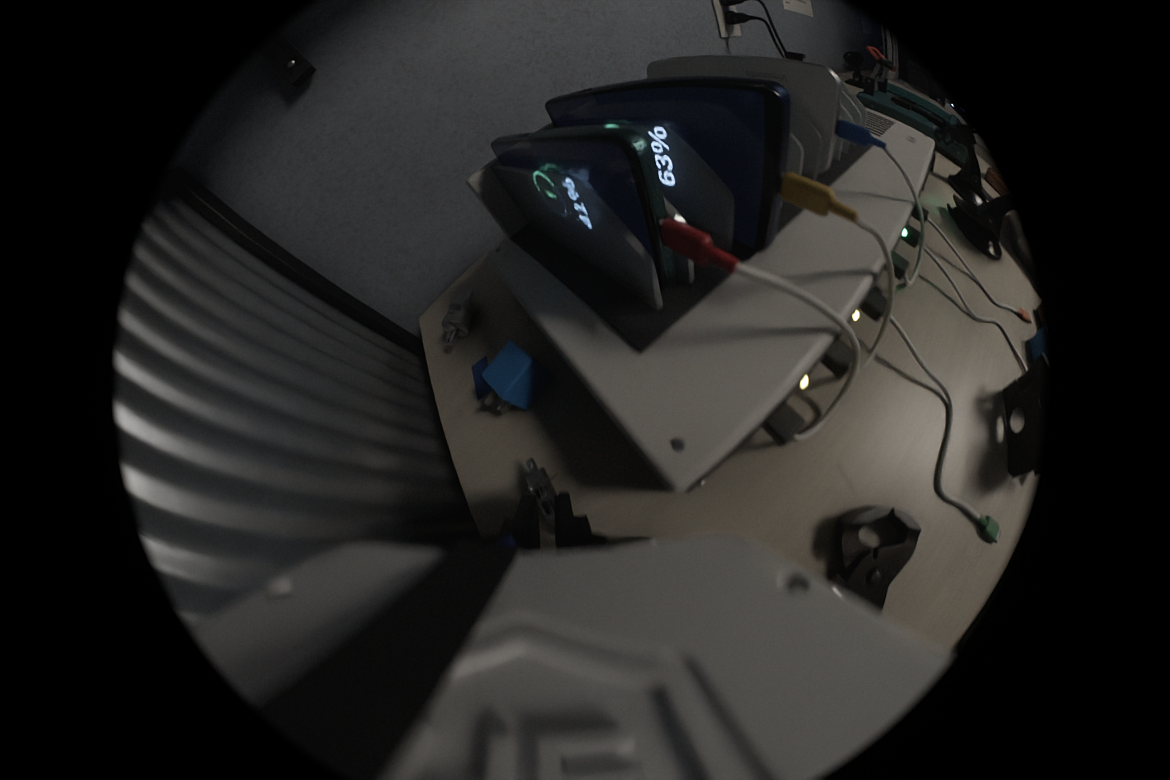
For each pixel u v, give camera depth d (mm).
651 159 59
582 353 120
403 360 307
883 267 78
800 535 92
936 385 77
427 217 256
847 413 102
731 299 101
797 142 97
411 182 217
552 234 170
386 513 152
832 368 98
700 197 104
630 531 126
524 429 178
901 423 85
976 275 63
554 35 155
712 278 106
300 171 135
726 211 97
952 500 51
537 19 133
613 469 144
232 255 112
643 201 71
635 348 110
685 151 87
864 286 77
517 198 155
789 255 97
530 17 128
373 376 237
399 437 220
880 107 128
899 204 75
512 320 230
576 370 120
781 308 90
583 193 97
